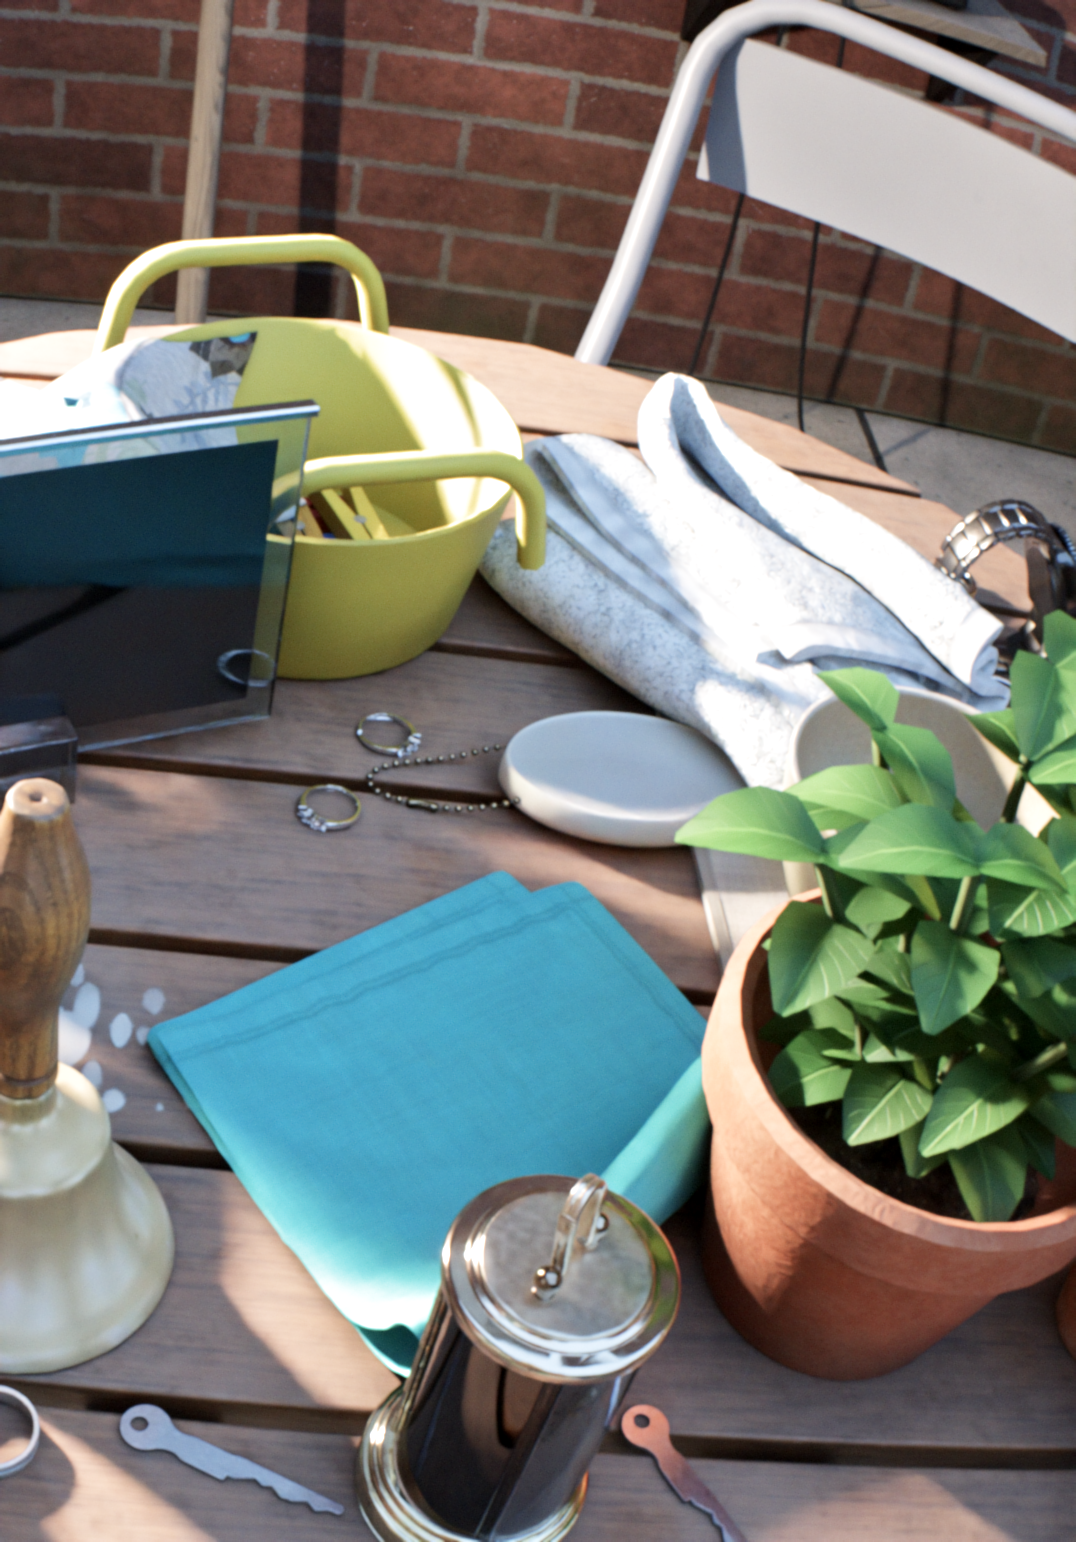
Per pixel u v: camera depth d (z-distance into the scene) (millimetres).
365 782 663
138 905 618
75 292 2253
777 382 2238
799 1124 483
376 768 662
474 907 623
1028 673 414
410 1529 471
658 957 616
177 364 712
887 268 2093
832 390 2234
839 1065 465
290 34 1974
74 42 2004
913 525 794
